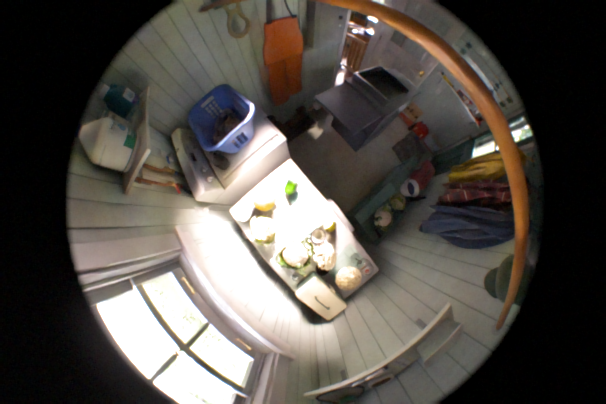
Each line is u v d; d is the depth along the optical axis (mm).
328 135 1820
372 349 384
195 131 622
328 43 759
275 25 426
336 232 890
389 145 1817
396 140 1825
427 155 1815
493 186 297
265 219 777
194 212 653
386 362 202
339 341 554
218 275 522
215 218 831
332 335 631
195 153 781
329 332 670
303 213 870
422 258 666
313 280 743
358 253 877
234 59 601
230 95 721
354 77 911
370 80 940
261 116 877
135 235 235
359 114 959
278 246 881
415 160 1331
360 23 1337
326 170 1784
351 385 189
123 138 164
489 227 254
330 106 962
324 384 297
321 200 904
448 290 348
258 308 570
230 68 653
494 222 234
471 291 231
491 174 377
